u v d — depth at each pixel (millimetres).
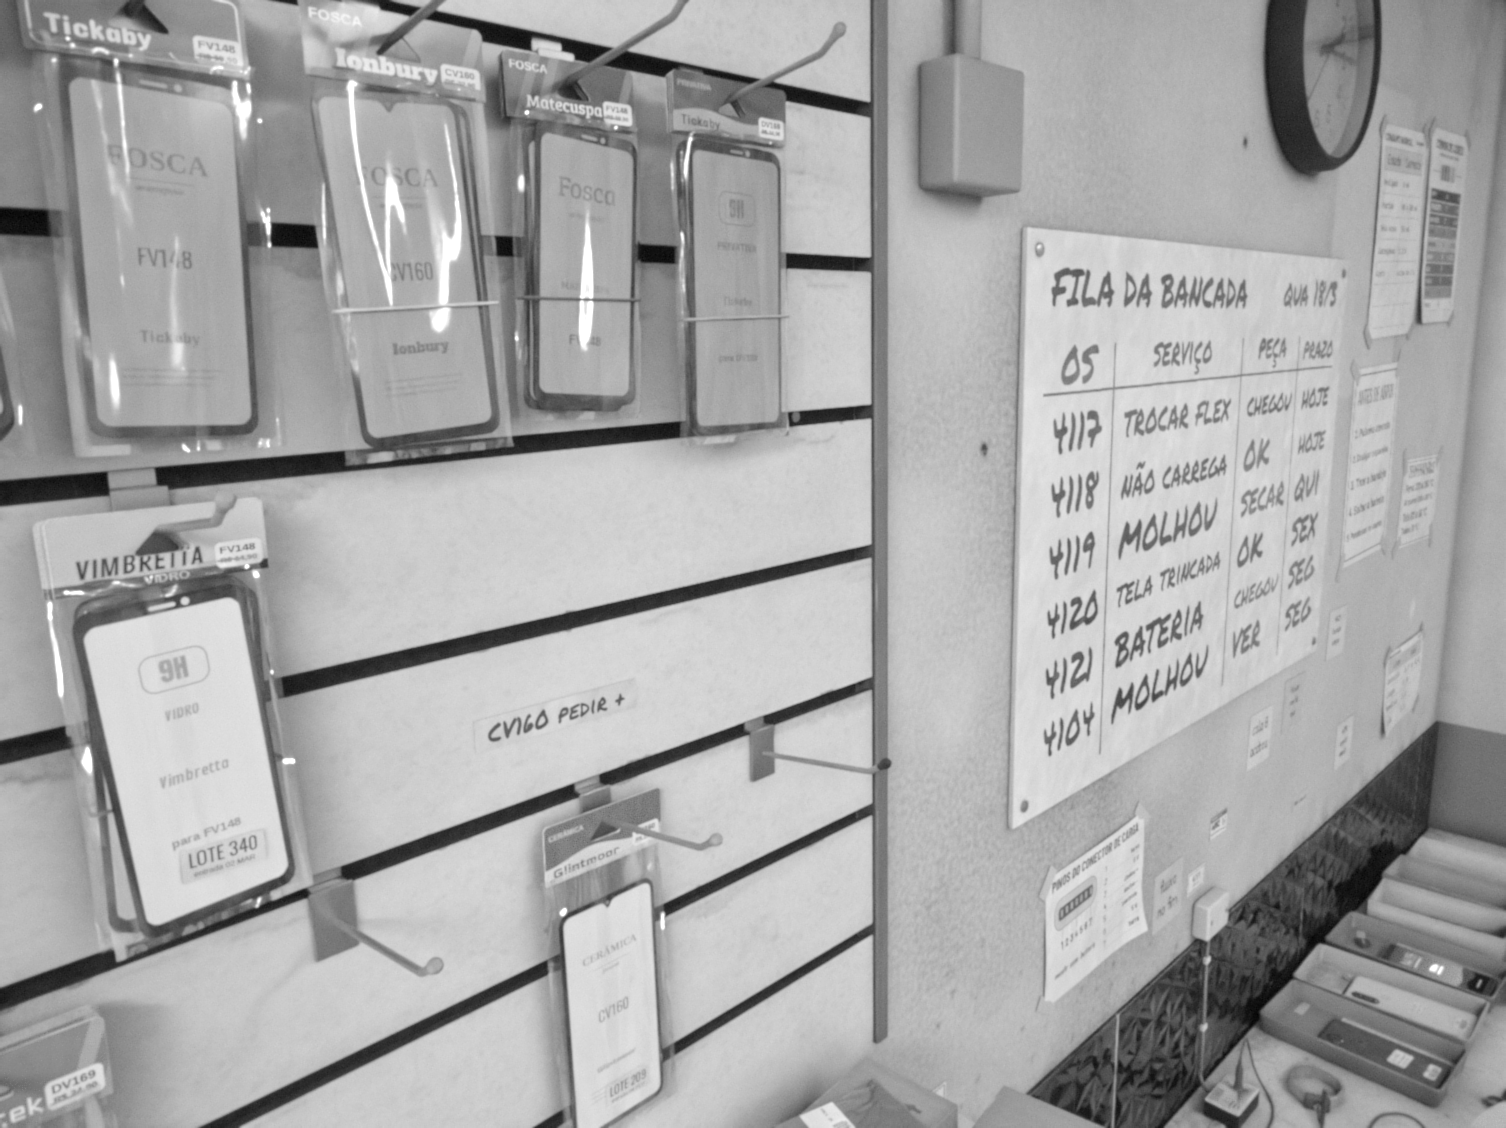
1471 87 1754
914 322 820
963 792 952
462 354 513
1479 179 1854
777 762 747
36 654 429
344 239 467
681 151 589
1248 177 1203
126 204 420
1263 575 1368
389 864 553
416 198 487
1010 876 1028
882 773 829
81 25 403
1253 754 1439
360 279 474
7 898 432
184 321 440
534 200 544
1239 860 1455
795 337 707
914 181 799
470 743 573
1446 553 2016
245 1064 510
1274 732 1487
